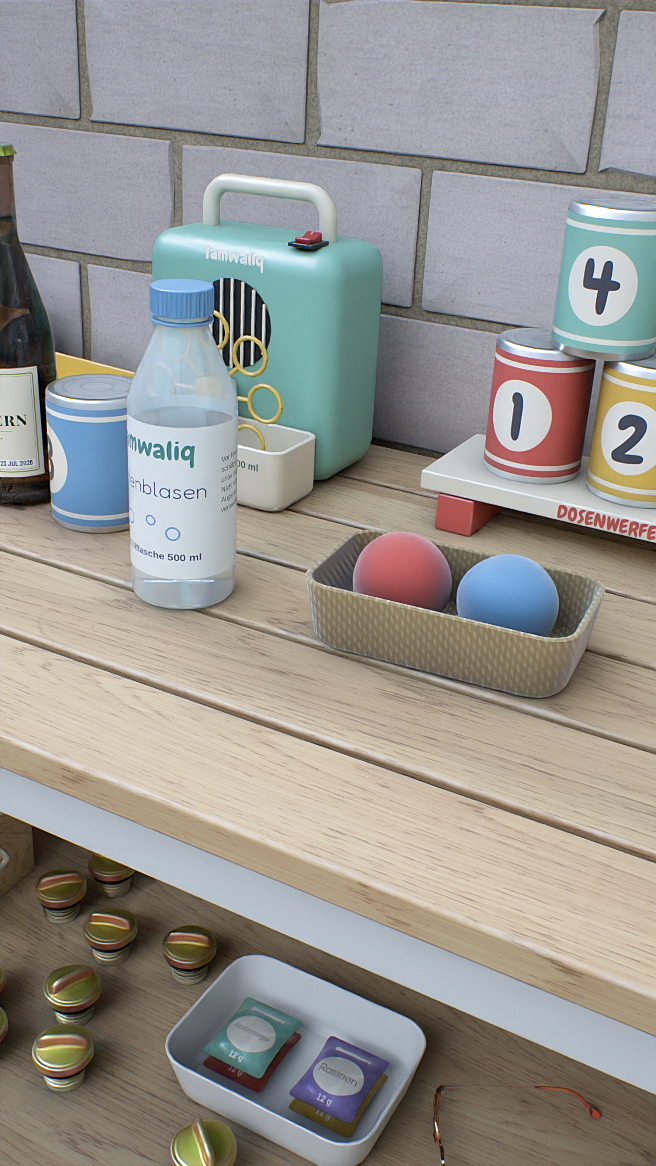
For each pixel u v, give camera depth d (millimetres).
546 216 939
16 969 1142
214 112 1048
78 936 1187
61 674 676
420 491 973
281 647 718
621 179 904
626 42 865
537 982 499
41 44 1110
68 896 1184
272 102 1018
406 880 528
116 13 1060
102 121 1109
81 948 1172
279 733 632
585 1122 1015
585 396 855
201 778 591
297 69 996
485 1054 1077
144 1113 1000
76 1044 1010
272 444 958
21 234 1204
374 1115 1007
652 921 512
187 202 1096
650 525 815
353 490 966
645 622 775
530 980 501
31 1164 951
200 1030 1055
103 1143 972
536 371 835
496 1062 1069
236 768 600
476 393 1024
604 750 633
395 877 530
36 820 688
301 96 1003
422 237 999
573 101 898
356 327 933
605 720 661
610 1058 543
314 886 543
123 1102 1009
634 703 679
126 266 1158
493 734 642
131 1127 987
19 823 1230
